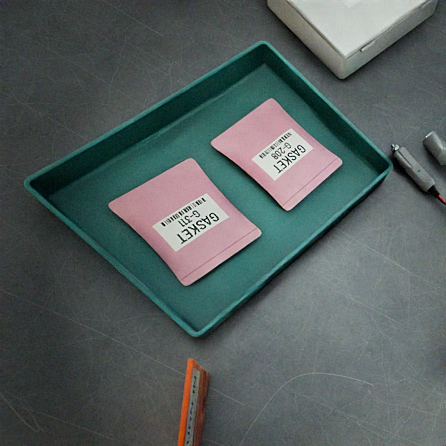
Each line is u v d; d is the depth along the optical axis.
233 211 0.582
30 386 0.498
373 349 0.593
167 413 0.519
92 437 0.498
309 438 0.546
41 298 0.522
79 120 0.583
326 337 0.583
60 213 0.512
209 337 0.550
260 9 0.690
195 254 0.555
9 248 0.528
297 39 0.692
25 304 0.517
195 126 0.613
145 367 0.526
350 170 0.651
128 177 0.574
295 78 0.640
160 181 0.573
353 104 0.687
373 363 0.588
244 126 0.619
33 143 0.564
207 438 0.522
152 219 0.552
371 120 0.687
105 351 0.522
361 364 0.584
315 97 0.639
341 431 0.557
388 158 0.631
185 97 0.592
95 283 0.538
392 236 0.644
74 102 0.588
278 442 0.537
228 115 0.628
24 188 0.548
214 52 0.653
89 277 0.538
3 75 0.577
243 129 0.617
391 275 0.627
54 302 0.523
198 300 0.554
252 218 0.597
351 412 0.566
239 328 0.561
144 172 0.581
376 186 0.646
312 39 0.671
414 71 0.731
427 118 0.713
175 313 0.541
